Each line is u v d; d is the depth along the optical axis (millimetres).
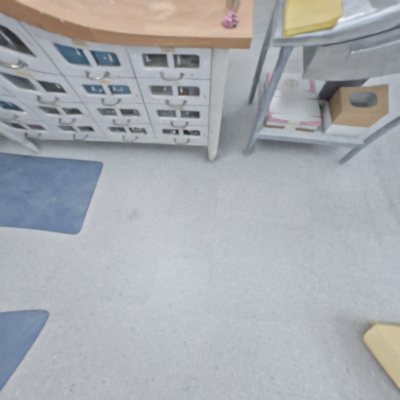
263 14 2270
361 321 1154
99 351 1115
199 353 1099
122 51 794
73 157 1602
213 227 1369
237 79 1908
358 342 1124
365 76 862
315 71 846
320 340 1118
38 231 1377
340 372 1085
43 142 1666
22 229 1384
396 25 744
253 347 1105
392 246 1303
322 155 1572
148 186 1494
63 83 958
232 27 716
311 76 866
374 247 1300
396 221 1364
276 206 1419
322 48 774
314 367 1084
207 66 832
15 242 1351
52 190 1475
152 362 1090
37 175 1526
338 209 1402
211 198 1450
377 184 1470
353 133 1275
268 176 1509
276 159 1564
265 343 1111
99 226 1385
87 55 825
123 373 1081
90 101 1053
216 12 745
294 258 1284
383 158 1553
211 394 1048
